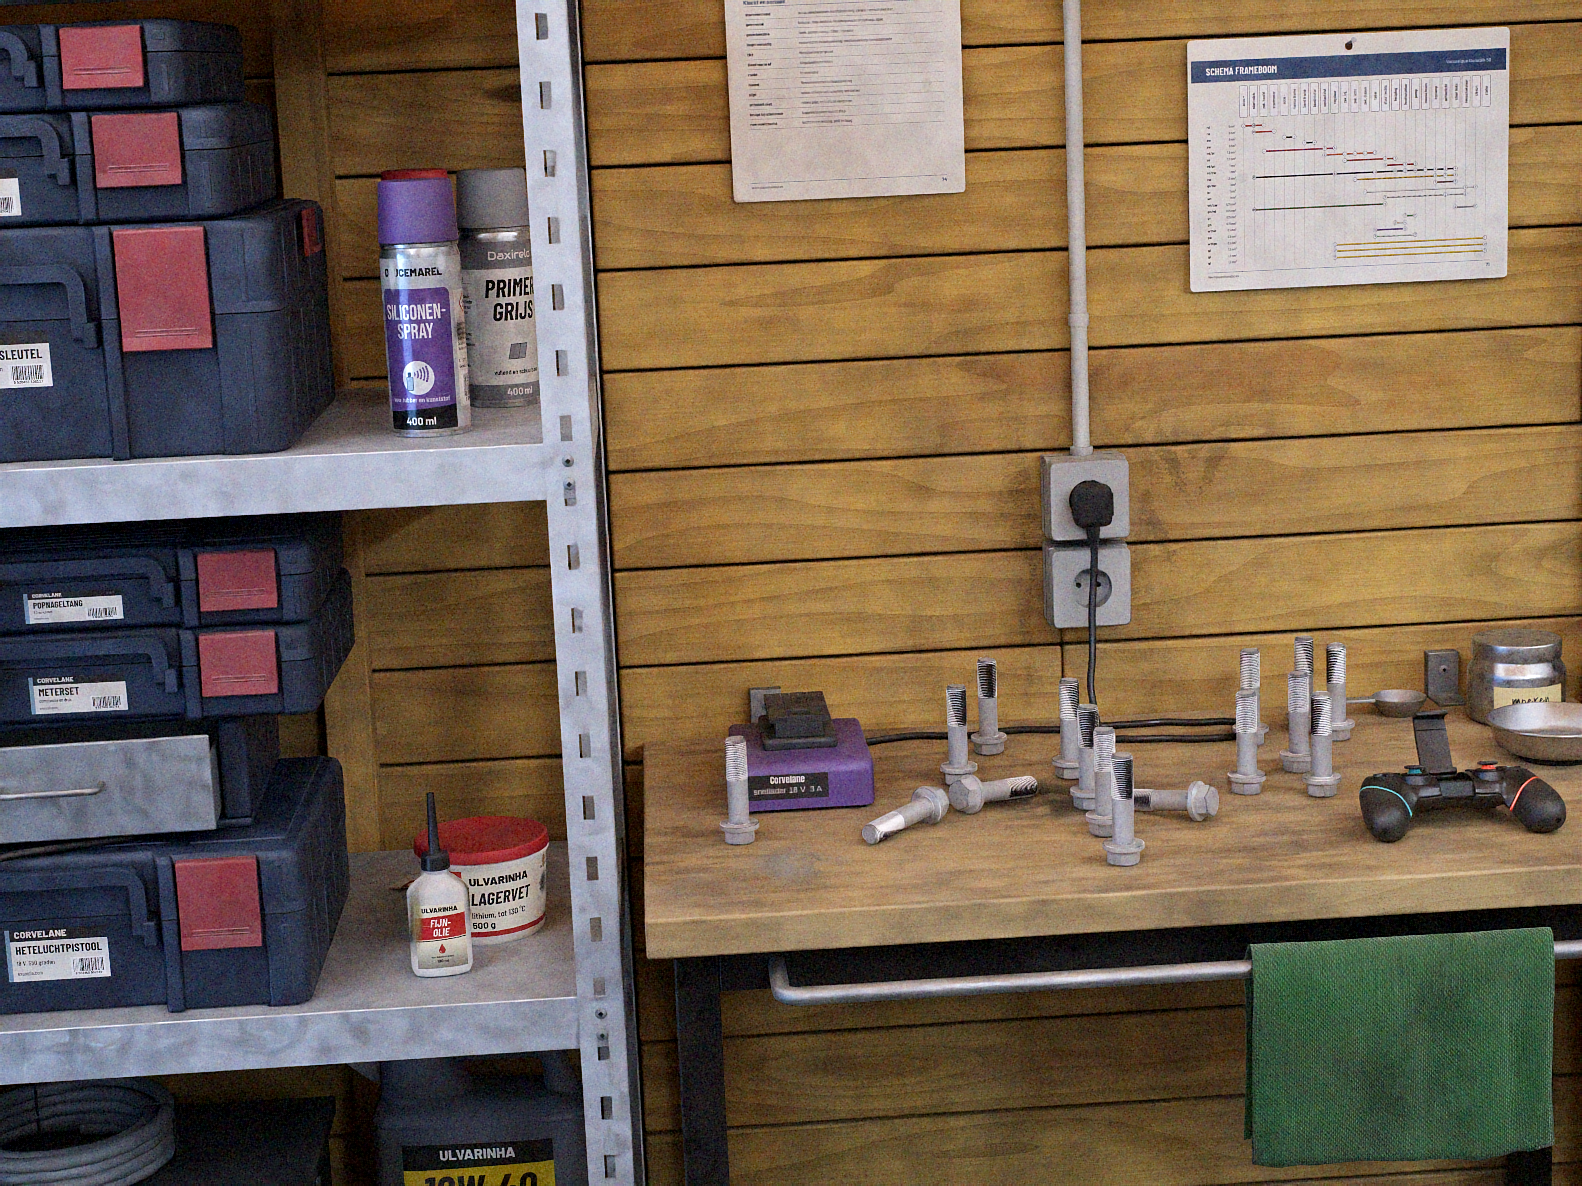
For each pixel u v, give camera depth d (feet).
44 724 6.962
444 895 7.049
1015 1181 8.733
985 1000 8.608
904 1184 8.711
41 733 7.591
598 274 8.089
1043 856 6.954
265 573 6.808
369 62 8.063
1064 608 8.175
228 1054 6.885
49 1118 7.917
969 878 6.794
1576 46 8.136
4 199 6.574
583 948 6.876
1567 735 7.488
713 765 8.008
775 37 7.955
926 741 8.183
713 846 7.171
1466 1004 6.562
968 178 8.095
